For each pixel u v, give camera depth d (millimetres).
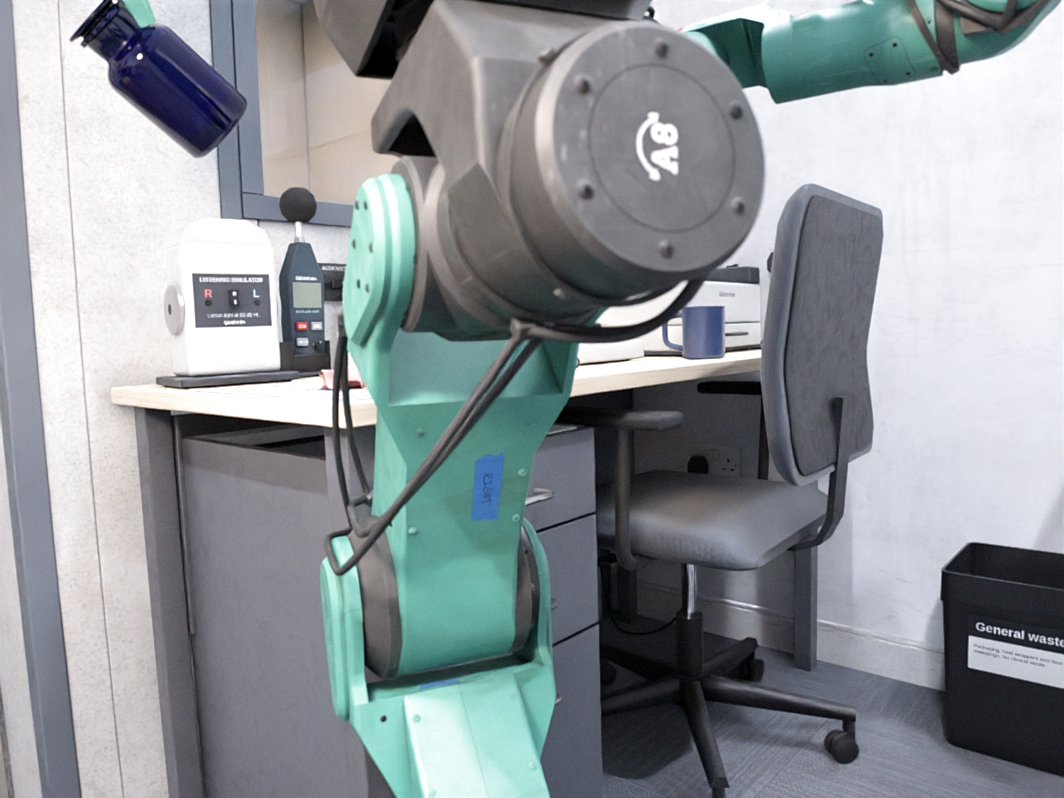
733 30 672
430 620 647
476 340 545
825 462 1223
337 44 524
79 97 1122
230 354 1098
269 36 2628
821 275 1170
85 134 1130
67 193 1116
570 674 1129
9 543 1137
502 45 366
